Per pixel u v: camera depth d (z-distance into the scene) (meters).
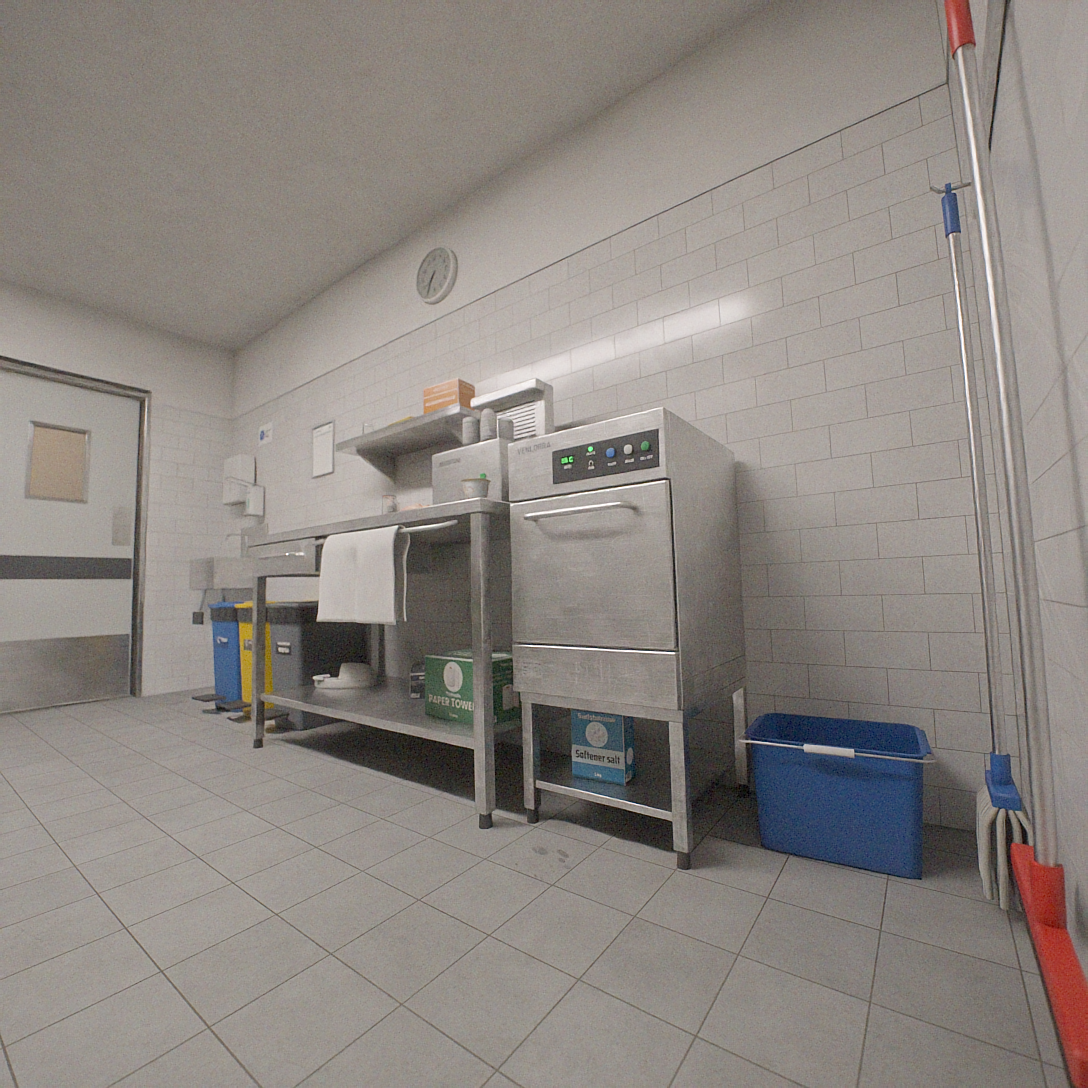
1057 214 0.594
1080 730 0.691
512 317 2.275
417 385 2.638
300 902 1.068
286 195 2.433
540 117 2.068
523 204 2.270
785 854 1.209
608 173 2.013
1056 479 0.719
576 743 1.438
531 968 0.866
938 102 1.381
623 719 1.371
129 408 3.461
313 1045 0.718
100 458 3.317
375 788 1.701
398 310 2.765
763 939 0.918
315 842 1.332
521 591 1.429
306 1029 0.746
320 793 1.666
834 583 1.487
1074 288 0.565
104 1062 0.686
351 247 2.830
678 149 1.839
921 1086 0.626
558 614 1.352
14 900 1.071
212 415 3.829
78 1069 0.674
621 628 1.242
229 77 1.846
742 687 1.547
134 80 1.834
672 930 0.953
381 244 2.815
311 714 2.476
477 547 1.447
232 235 2.691
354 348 2.995
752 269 1.666
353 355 2.997
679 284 1.815
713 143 1.762
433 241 2.622
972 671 1.291
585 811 1.486
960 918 0.946
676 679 1.159
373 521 1.705
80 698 3.152
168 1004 0.792
